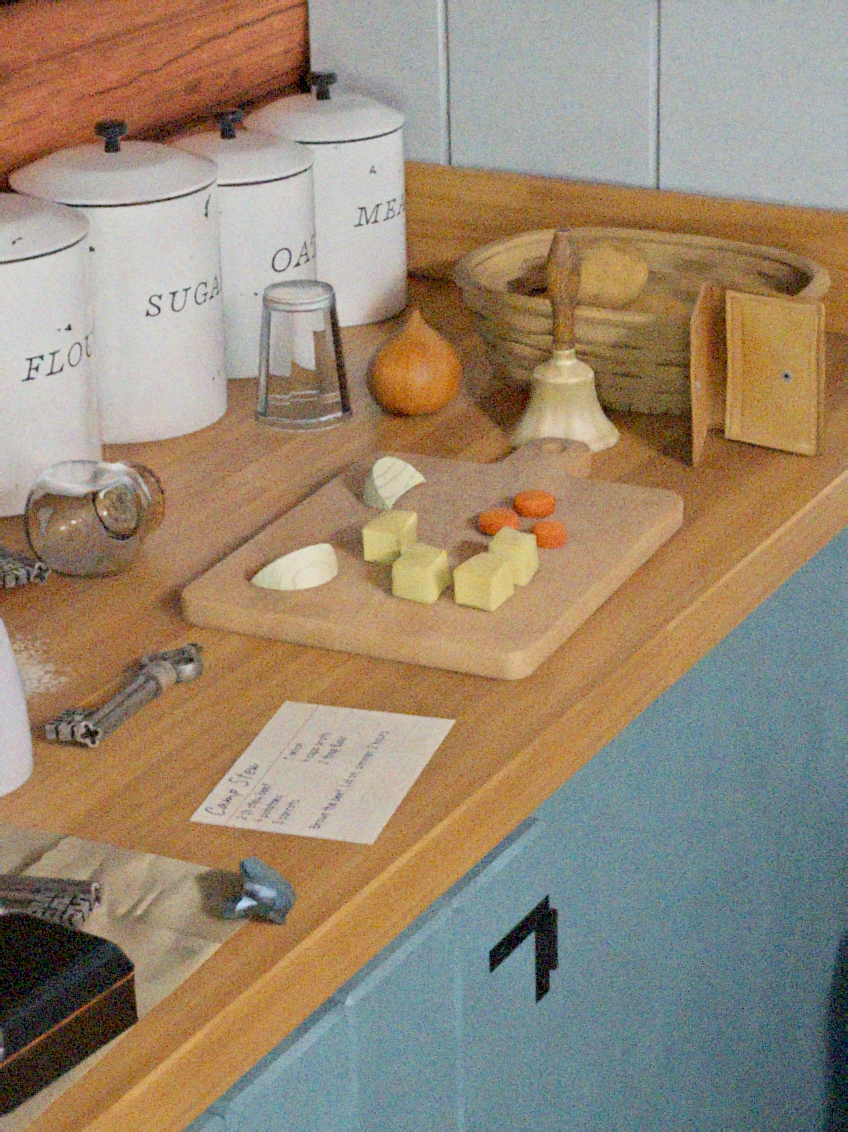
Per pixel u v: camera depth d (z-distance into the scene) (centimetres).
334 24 245.5
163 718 163.9
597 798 180.4
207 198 205.1
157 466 203.1
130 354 204.7
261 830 150.6
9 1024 125.0
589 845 180.6
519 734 160.8
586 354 210.3
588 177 238.4
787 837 214.3
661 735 188.2
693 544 186.8
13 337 189.7
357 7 243.7
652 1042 196.5
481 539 183.2
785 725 209.6
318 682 168.0
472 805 153.7
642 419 210.0
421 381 208.8
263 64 243.7
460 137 243.2
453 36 240.0
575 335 209.2
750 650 200.4
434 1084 161.1
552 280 200.8
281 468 202.1
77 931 131.9
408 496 190.8
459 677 168.2
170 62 229.4
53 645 174.0
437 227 242.6
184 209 202.9
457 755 158.5
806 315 196.7
